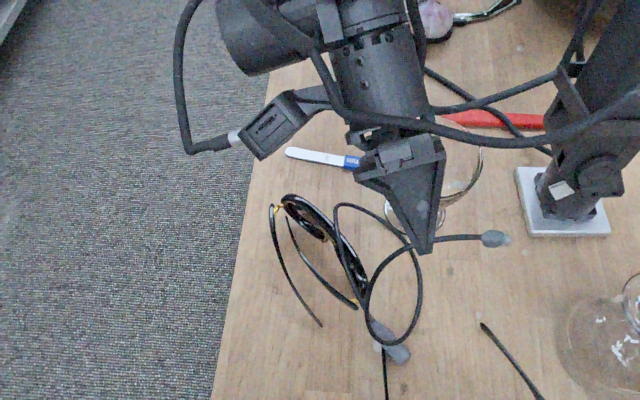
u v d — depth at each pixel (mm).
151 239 1454
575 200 520
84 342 1297
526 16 752
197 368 1266
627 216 573
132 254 1429
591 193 486
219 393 467
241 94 1753
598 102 414
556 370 482
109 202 1517
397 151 280
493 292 522
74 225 1475
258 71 358
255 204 575
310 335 497
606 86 403
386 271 533
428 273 533
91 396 1228
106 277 1391
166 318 1333
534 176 584
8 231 1462
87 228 1470
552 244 553
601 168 452
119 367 1265
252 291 520
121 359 1276
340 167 603
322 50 349
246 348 489
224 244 1449
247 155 1616
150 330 1315
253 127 355
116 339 1302
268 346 490
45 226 1472
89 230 1467
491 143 332
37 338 1301
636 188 593
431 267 536
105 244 1444
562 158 475
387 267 536
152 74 1798
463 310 512
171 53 1855
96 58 1837
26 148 1619
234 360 483
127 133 1657
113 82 1776
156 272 1401
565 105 457
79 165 1587
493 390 472
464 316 509
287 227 539
